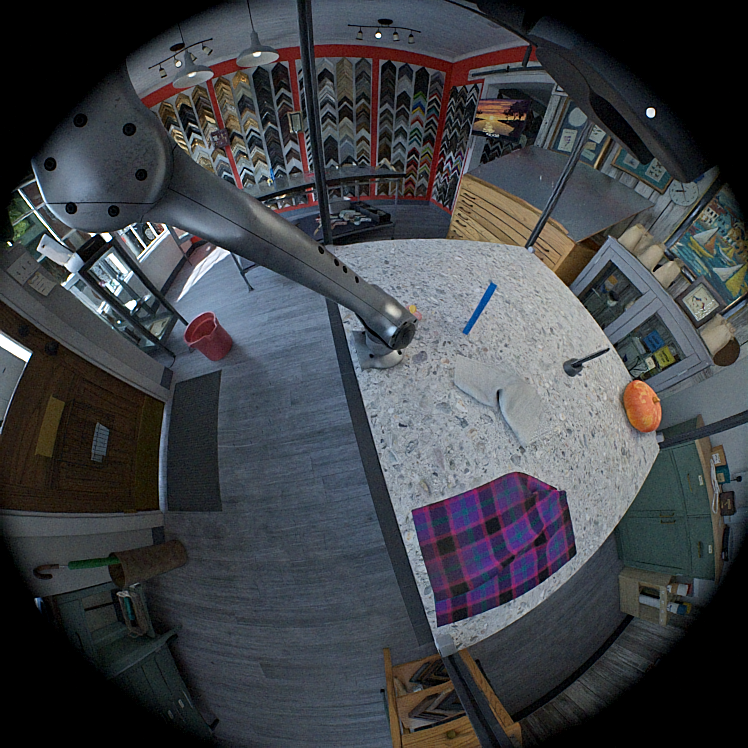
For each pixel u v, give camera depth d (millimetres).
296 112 1216
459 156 1778
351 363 411
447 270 575
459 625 179
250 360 1367
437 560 244
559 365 424
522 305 523
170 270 1912
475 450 332
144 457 826
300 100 1093
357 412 365
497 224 1057
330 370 1340
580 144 230
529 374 408
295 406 1220
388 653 501
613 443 317
